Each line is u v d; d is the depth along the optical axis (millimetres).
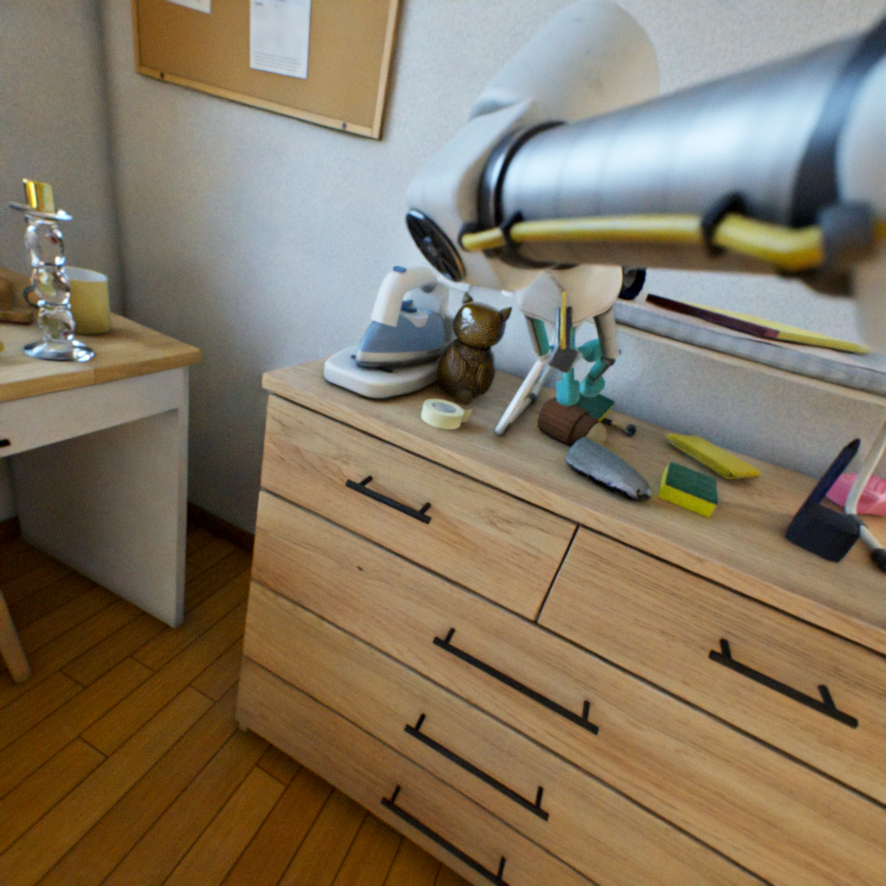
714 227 121
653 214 145
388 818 865
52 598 1169
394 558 668
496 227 214
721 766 573
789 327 599
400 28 842
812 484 775
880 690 480
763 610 496
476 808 766
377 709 785
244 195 1063
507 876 786
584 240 176
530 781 701
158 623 1169
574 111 237
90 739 932
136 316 1313
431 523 623
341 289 1045
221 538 1464
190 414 1359
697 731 570
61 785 865
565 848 716
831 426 786
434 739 754
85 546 1196
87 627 1123
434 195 232
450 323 813
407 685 740
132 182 1170
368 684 775
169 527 1045
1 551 1256
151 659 1089
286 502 718
